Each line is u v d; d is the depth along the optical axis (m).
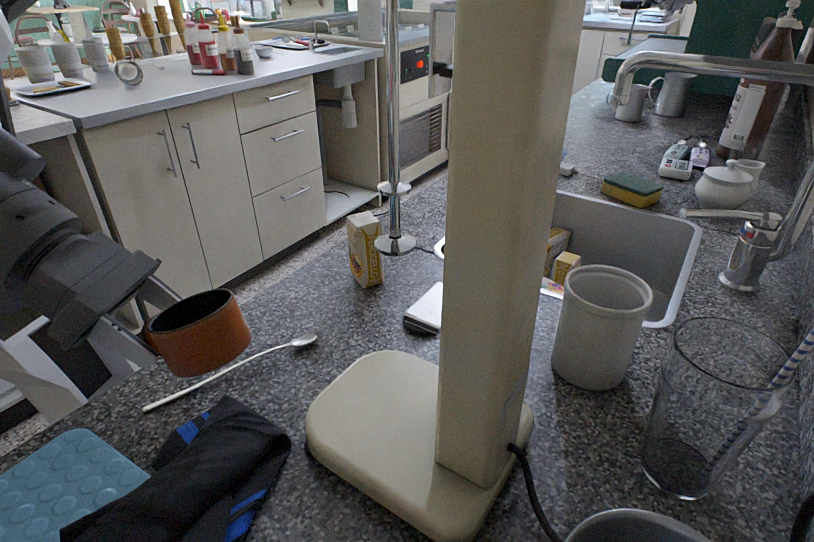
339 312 0.655
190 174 1.812
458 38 0.241
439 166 3.474
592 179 1.046
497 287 0.296
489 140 0.255
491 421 0.358
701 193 0.903
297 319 0.642
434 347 0.597
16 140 0.452
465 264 0.301
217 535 0.386
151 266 0.497
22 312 1.884
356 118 2.765
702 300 0.679
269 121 2.046
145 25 2.067
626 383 0.547
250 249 2.171
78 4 6.407
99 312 0.432
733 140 1.119
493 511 0.421
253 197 2.103
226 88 1.802
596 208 0.957
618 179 0.964
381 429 0.452
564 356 0.539
